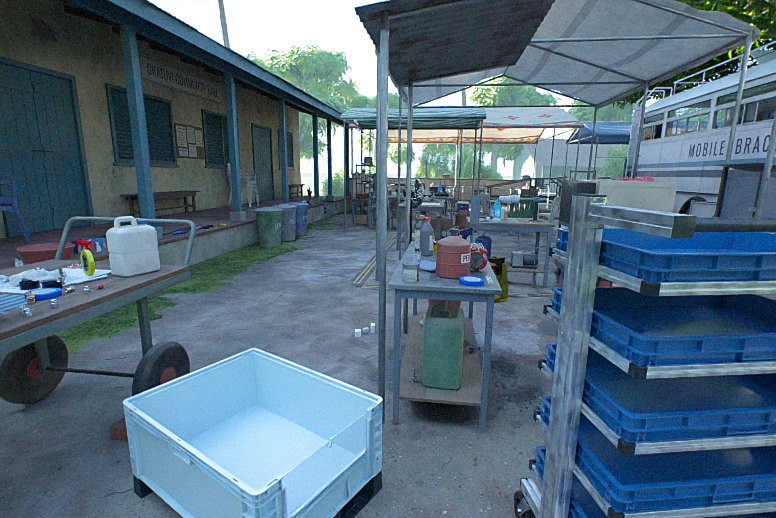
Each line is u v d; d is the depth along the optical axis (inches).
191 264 213.90
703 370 34.63
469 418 82.92
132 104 177.29
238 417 75.11
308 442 68.42
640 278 33.86
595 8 165.24
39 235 201.00
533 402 89.09
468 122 394.00
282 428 72.06
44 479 65.06
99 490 62.98
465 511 59.99
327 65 1107.46
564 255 44.64
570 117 463.97
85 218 92.85
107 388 92.41
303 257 237.99
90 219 92.68
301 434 70.48
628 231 47.80
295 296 162.87
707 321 45.23
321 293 167.44
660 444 35.42
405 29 74.51
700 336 34.41
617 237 47.81
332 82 1232.99
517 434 78.01
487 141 656.04
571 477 43.34
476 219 179.94
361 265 219.27
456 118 330.28
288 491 57.85
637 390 44.39
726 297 50.64
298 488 58.43
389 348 115.61
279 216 267.36
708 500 38.35
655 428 35.67
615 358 36.67
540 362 50.45
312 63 1074.29
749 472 42.39
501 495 63.08
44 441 74.13
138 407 61.02
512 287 180.32
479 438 76.67
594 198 37.01
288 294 165.43
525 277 198.37
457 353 79.66
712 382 46.35
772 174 198.04
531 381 98.16
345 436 66.40
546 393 92.84
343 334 125.18
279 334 124.51
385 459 70.67
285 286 177.01
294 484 59.16
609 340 38.29
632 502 36.91
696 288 32.93
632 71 221.56
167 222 90.20
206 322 133.59
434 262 90.59
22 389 82.93
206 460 47.70
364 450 59.06
